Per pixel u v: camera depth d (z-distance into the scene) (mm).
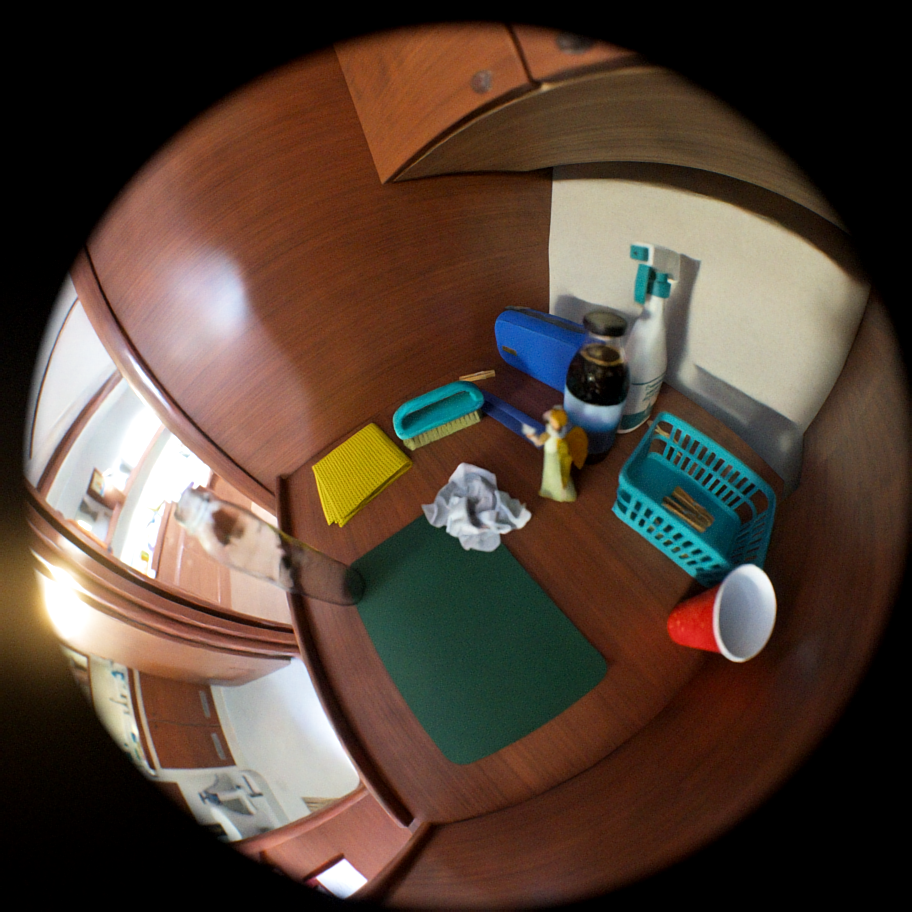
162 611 315
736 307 209
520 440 376
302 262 235
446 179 233
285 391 351
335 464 416
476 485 319
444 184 240
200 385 238
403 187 220
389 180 188
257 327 256
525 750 144
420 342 444
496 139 107
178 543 951
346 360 387
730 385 303
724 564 146
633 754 95
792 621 61
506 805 97
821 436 121
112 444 618
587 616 220
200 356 214
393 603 266
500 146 127
